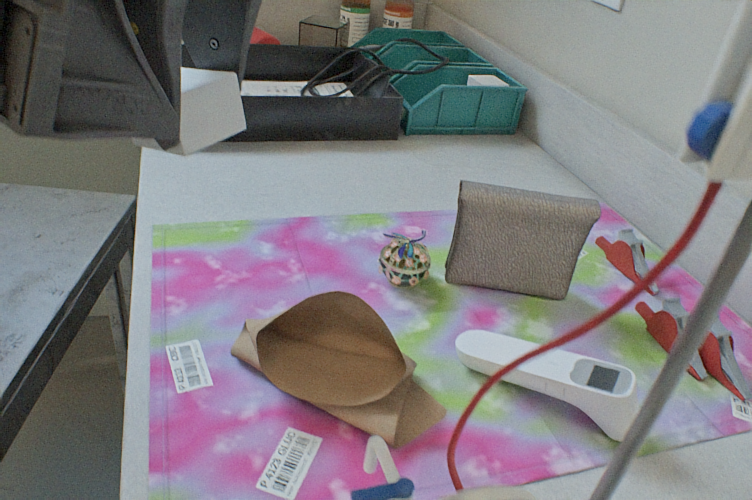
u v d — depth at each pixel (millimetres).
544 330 523
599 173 773
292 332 464
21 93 219
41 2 219
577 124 809
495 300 552
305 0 1184
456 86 847
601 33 778
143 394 410
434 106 859
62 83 223
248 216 627
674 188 652
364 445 396
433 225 656
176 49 280
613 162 745
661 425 442
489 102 883
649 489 392
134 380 420
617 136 735
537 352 245
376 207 677
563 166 847
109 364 1557
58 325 521
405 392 430
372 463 296
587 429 430
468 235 532
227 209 634
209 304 498
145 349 447
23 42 216
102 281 616
